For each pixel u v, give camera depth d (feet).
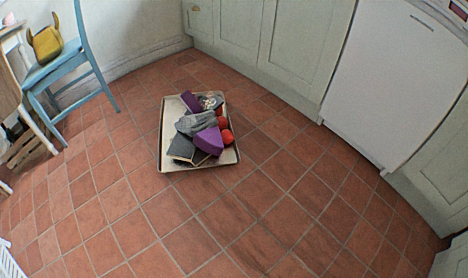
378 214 1.920
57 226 1.543
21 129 2.114
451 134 1.012
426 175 1.458
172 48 4.378
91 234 1.619
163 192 2.119
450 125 1.001
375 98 1.746
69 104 3.135
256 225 1.917
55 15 1.378
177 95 3.093
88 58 2.007
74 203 1.831
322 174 2.354
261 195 2.158
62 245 1.398
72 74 2.875
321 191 2.190
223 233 1.849
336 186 2.232
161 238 1.756
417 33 0.962
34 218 1.480
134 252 1.599
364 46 1.545
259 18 2.449
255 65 3.103
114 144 2.544
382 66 1.489
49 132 2.558
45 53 1.452
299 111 3.145
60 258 1.269
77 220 1.688
